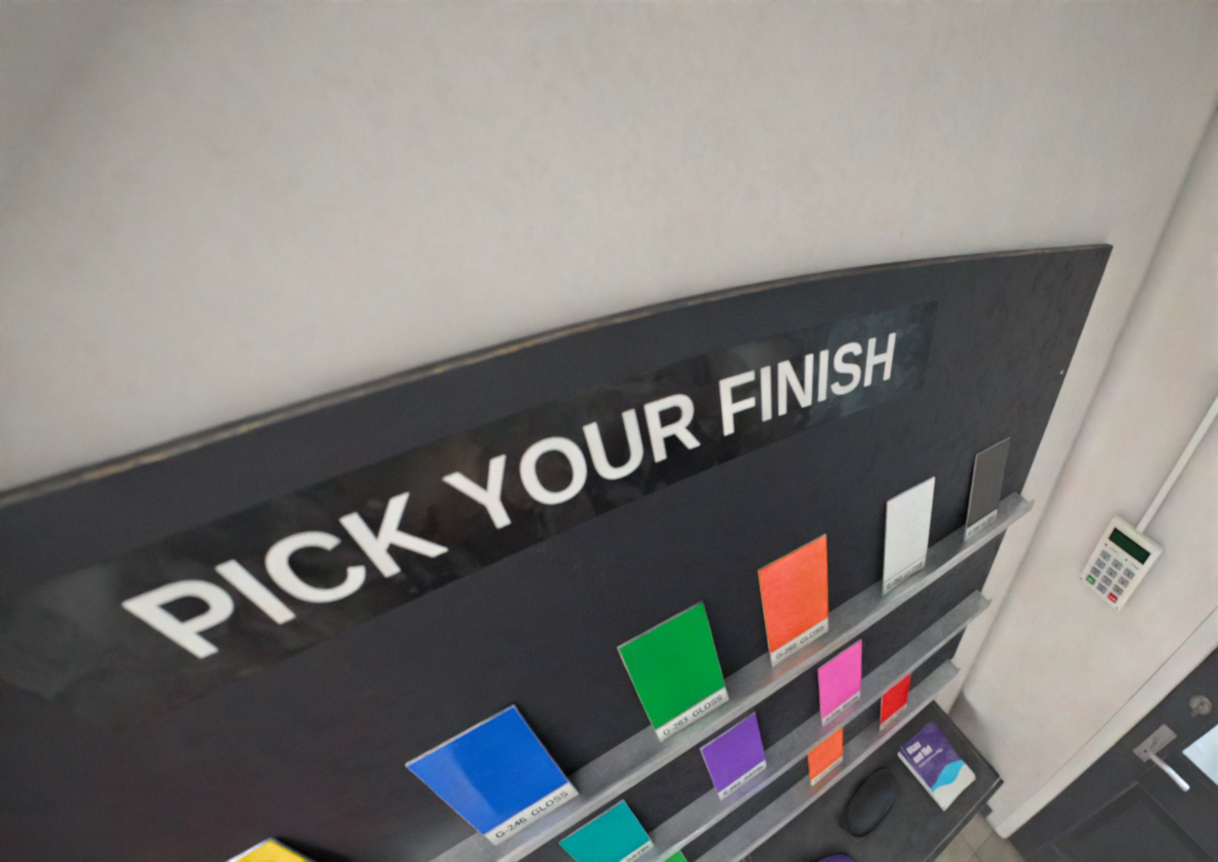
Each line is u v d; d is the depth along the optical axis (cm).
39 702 17.1
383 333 20.4
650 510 36.2
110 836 21.7
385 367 21.2
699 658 49.3
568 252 23.9
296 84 14.4
